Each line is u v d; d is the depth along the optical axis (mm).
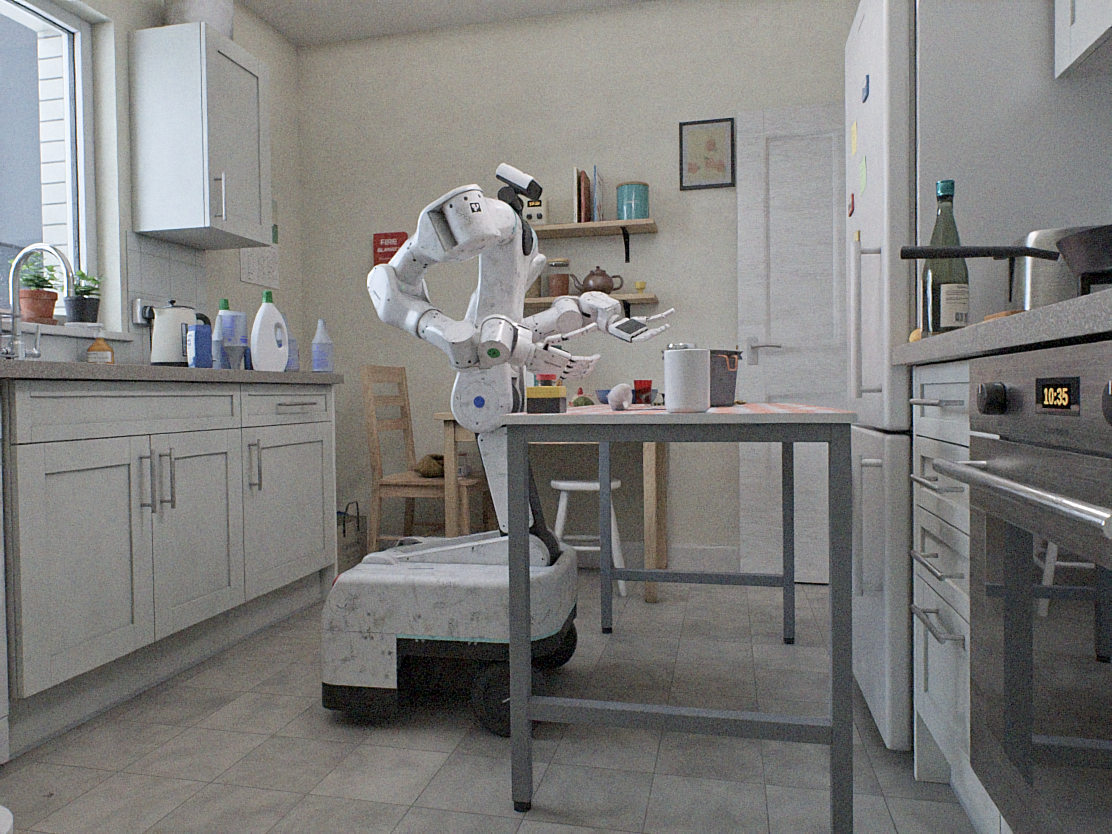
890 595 1628
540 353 1764
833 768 1358
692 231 3445
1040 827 850
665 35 3452
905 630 1622
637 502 3530
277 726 1891
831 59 3295
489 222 1784
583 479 3254
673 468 3489
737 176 3236
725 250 3414
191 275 3080
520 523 1474
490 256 1959
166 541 2128
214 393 2332
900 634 1624
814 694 2046
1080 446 746
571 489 3087
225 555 2390
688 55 3431
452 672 1953
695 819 1455
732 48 3387
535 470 3637
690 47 3428
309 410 2876
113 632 1943
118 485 1973
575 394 3584
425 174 3727
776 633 2565
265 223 3041
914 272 1612
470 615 1801
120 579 1977
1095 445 715
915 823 1432
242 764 1697
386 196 3776
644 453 2948
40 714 1809
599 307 2173
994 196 1564
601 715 1448
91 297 2561
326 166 3846
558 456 3610
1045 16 1535
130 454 2003
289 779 1628
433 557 1986
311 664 2326
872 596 1783
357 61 3794
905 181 1602
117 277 2730
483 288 1985
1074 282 1322
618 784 1589
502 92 3630
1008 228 1559
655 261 3486
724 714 1411
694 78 3427
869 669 1829
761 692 2065
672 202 3462
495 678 1811
